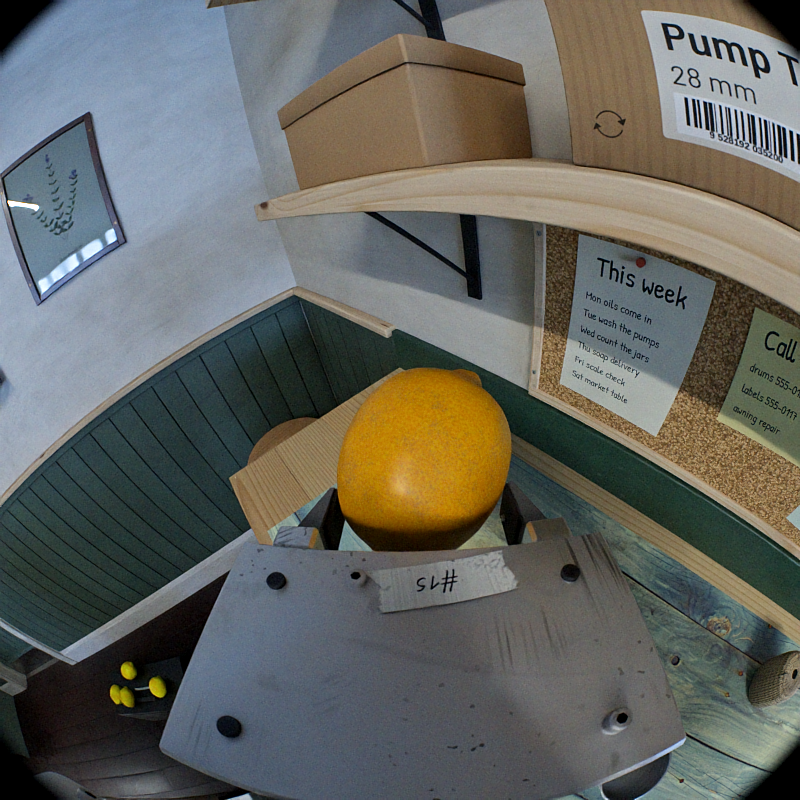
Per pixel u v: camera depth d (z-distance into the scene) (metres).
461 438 0.119
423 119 0.157
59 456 0.664
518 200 0.113
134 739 0.532
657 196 0.069
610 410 0.357
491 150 0.203
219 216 0.781
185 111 0.538
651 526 0.354
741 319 0.173
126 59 0.298
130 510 0.917
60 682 0.606
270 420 1.200
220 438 1.087
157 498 0.985
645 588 0.293
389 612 0.076
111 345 0.717
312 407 1.303
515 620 0.069
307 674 0.058
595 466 0.415
